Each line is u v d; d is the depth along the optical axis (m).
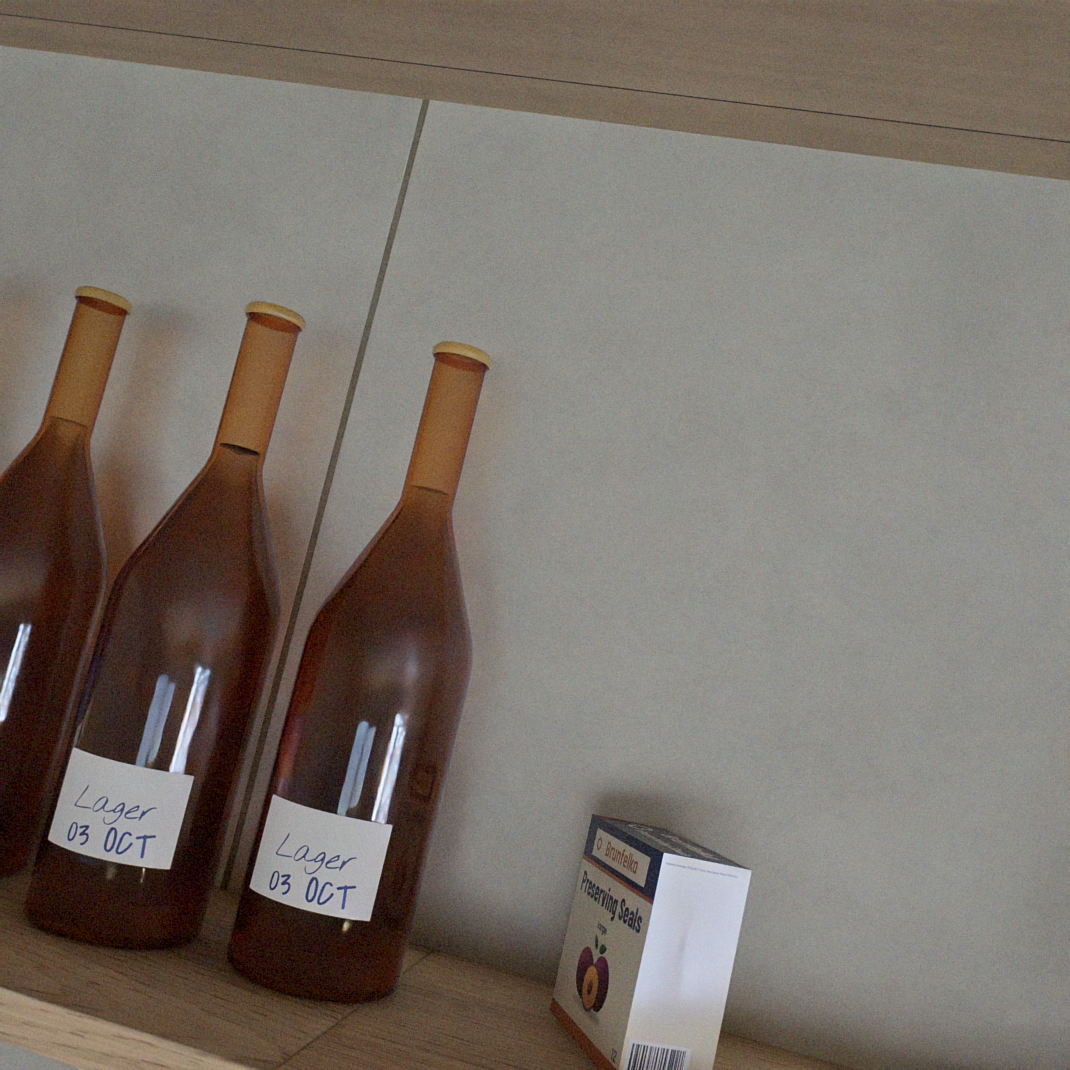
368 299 0.662
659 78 0.581
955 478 0.589
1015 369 0.593
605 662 0.604
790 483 0.603
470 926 0.593
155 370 0.678
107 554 0.663
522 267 0.650
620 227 0.644
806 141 0.624
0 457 0.686
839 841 0.569
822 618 0.589
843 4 0.471
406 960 0.558
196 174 0.696
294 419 0.658
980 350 0.598
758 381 0.615
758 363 0.617
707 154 0.642
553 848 0.592
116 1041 0.391
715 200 0.637
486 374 0.642
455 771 0.608
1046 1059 0.538
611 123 0.655
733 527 0.604
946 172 0.617
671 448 0.617
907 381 0.602
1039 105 0.526
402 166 0.673
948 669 0.574
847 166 0.627
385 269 0.664
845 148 0.623
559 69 0.595
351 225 0.672
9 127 0.725
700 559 0.605
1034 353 0.593
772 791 0.579
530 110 0.661
